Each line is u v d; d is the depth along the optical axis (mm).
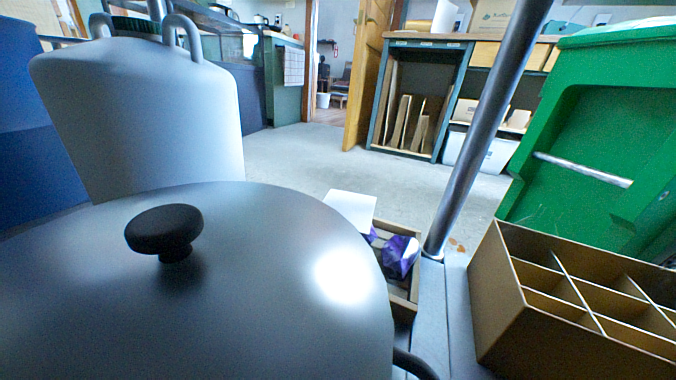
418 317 317
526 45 263
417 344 284
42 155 477
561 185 841
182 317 92
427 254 433
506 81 283
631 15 1446
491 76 294
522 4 254
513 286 243
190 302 98
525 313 216
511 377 252
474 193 1312
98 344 81
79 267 109
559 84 761
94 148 297
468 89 1990
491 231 353
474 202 1204
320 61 5453
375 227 483
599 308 285
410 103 1768
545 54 1242
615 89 696
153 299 97
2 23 401
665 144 546
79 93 264
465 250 833
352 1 4664
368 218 370
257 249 132
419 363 121
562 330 205
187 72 311
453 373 257
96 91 265
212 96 347
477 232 947
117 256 116
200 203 173
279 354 87
